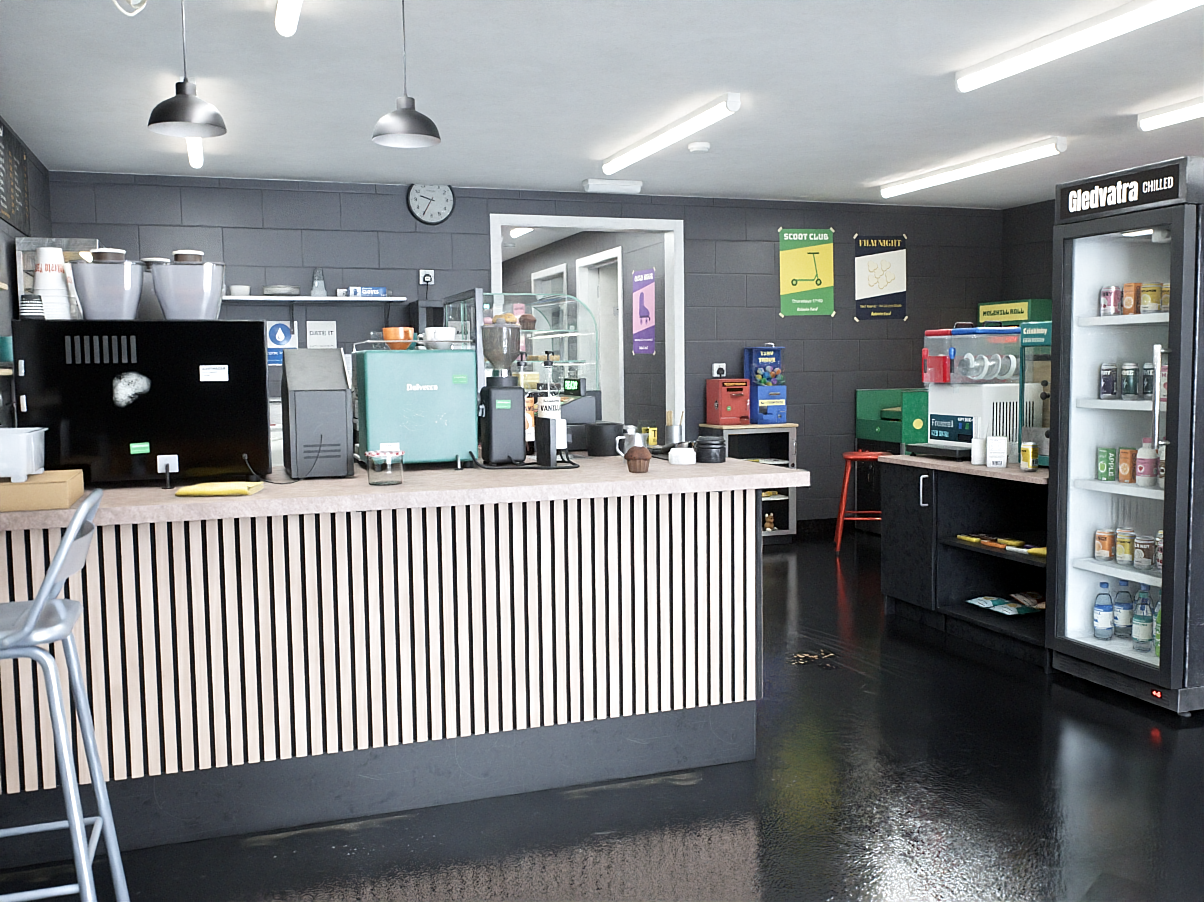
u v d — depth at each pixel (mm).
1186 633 3591
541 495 2798
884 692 3960
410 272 6657
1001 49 3890
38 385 2755
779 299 7493
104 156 5617
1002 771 3188
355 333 6574
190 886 2546
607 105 4654
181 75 4088
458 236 6738
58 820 2683
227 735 2803
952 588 4817
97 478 2814
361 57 3882
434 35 3635
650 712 3177
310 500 2609
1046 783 3094
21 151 5082
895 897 2449
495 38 3678
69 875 2610
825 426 7681
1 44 3671
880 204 7702
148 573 2702
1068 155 5948
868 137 5396
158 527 2703
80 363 2783
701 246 7276
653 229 7143
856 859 2638
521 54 3872
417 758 2969
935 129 5229
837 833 2785
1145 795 3000
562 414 3856
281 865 2647
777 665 4331
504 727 3034
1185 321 3491
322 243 6475
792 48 3842
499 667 3030
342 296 6433
